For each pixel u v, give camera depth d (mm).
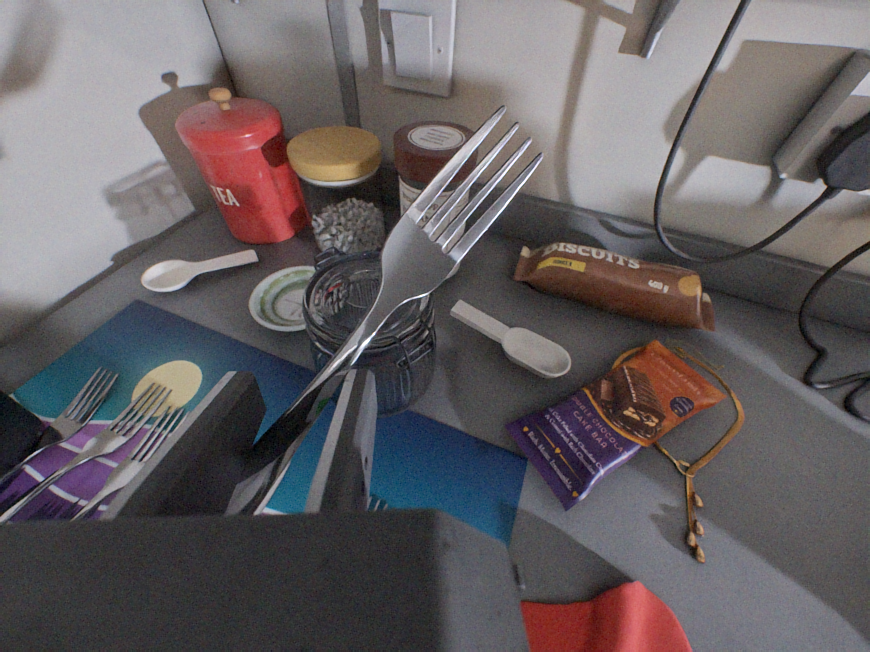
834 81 273
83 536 54
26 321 367
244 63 467
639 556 247
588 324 385
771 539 256
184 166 471
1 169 316
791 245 373
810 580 240
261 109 379
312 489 74
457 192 119
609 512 264
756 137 320
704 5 275
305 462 279
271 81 471
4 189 322
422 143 300
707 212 382
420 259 123
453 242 368
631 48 310
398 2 343
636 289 351
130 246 439
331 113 471
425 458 284
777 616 227
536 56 341
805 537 257
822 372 354
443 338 366
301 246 455
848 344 379
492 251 461
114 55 365
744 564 245
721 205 372
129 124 397
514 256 456
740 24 275
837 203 332
